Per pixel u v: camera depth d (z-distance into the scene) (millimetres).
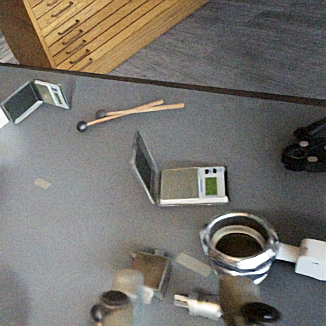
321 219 438
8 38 2682
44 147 793
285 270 422
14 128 901
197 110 647
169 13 2286
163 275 458
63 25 2037
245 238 450
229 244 471
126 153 663
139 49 2355
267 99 590
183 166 584
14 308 566
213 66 1928
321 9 1817
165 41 2285
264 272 402
